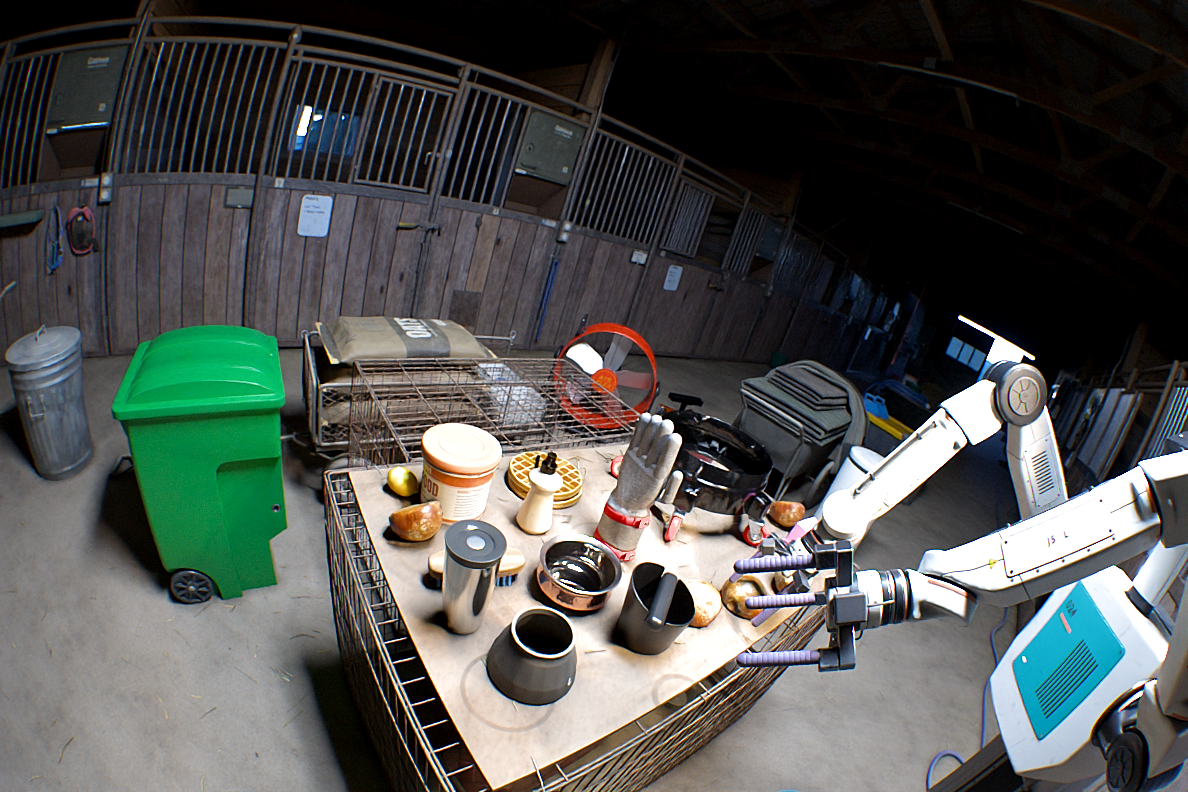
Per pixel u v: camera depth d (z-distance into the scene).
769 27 4.431
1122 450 2.922
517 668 0.580
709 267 5.290
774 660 0.455
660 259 4.762
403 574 0.728
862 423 2.899
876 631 2.128
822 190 8.807
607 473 1.240
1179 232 1.573
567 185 3.737
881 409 4.638
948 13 3.029
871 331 9.964
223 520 1.111
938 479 5.021
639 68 6.146
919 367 16.552
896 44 4.107
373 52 4.577
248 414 1.046
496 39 5.448
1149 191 2.556
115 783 0.489
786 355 7.646
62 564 0.875
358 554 1.661
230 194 2.152
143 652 0.874
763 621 0.797
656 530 1.074
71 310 1.643
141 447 0.847
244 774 0.770
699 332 5.804
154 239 1.923
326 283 2.878
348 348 1.593
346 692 1.150
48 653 0.607
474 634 0.672
